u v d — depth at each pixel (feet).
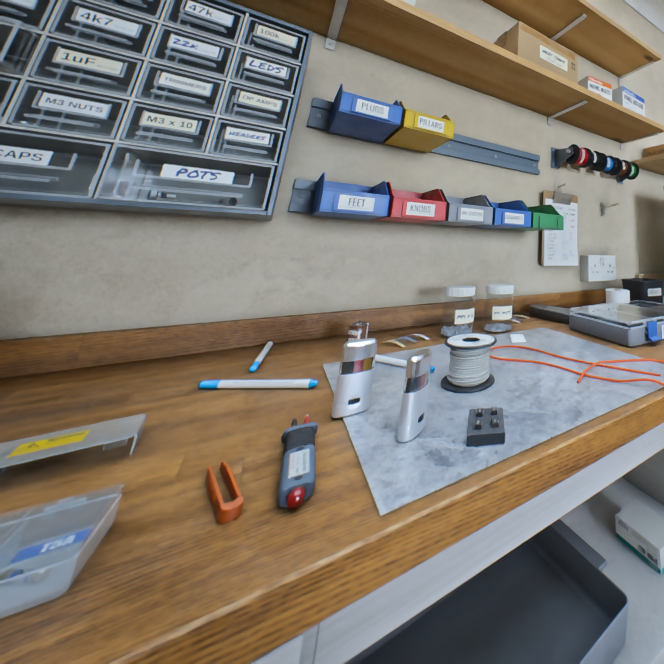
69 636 0.484
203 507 0.725
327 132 2.304
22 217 1.474
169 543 0.637
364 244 2.332
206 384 1.303
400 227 2.509
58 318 1.488
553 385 1.412
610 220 4.160
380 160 2.499
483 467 0.873
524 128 3.493
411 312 2.408
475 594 1.453
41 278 1.478
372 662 1.207
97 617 0.509
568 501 1.074
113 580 0.565
